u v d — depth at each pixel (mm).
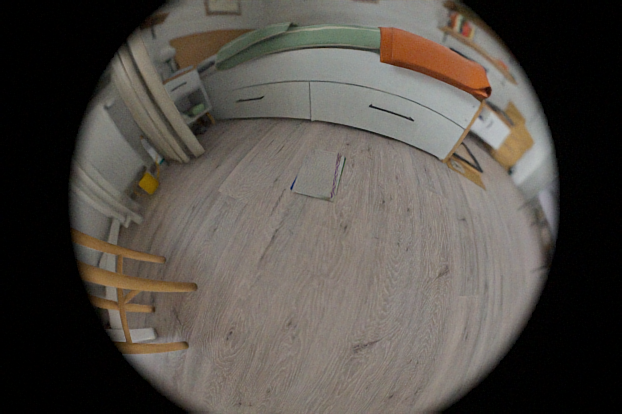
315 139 582
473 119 252
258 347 181
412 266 281
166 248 299
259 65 432
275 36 286
